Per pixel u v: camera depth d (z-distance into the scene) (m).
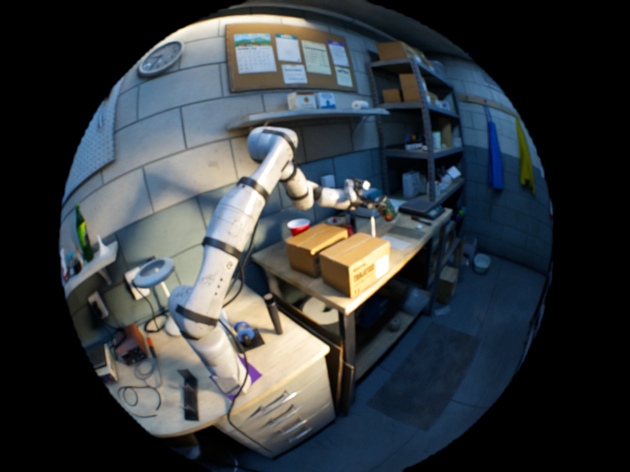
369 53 1.337
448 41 0.865
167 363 0.631
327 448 0.854
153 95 0.633
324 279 0.838
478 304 1.562
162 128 0.724
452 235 2.263
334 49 1.115
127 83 0.483
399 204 1.478
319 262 0.877
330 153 1.329
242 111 0.931
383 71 1.469
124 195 0.692
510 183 1.633
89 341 0.570
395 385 1.173
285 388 0.618
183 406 0.472
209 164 0.909
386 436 0.849
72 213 0.491
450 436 0.605
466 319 1.473
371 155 1.585
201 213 0.946
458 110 1.758
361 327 1.426
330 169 1.359
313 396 0.733
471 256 2.056
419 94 1.179
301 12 0.865
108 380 0.420
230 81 0.829
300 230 1.054
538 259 1.467
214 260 0.435
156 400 0.466
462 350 1.229
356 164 1.496
